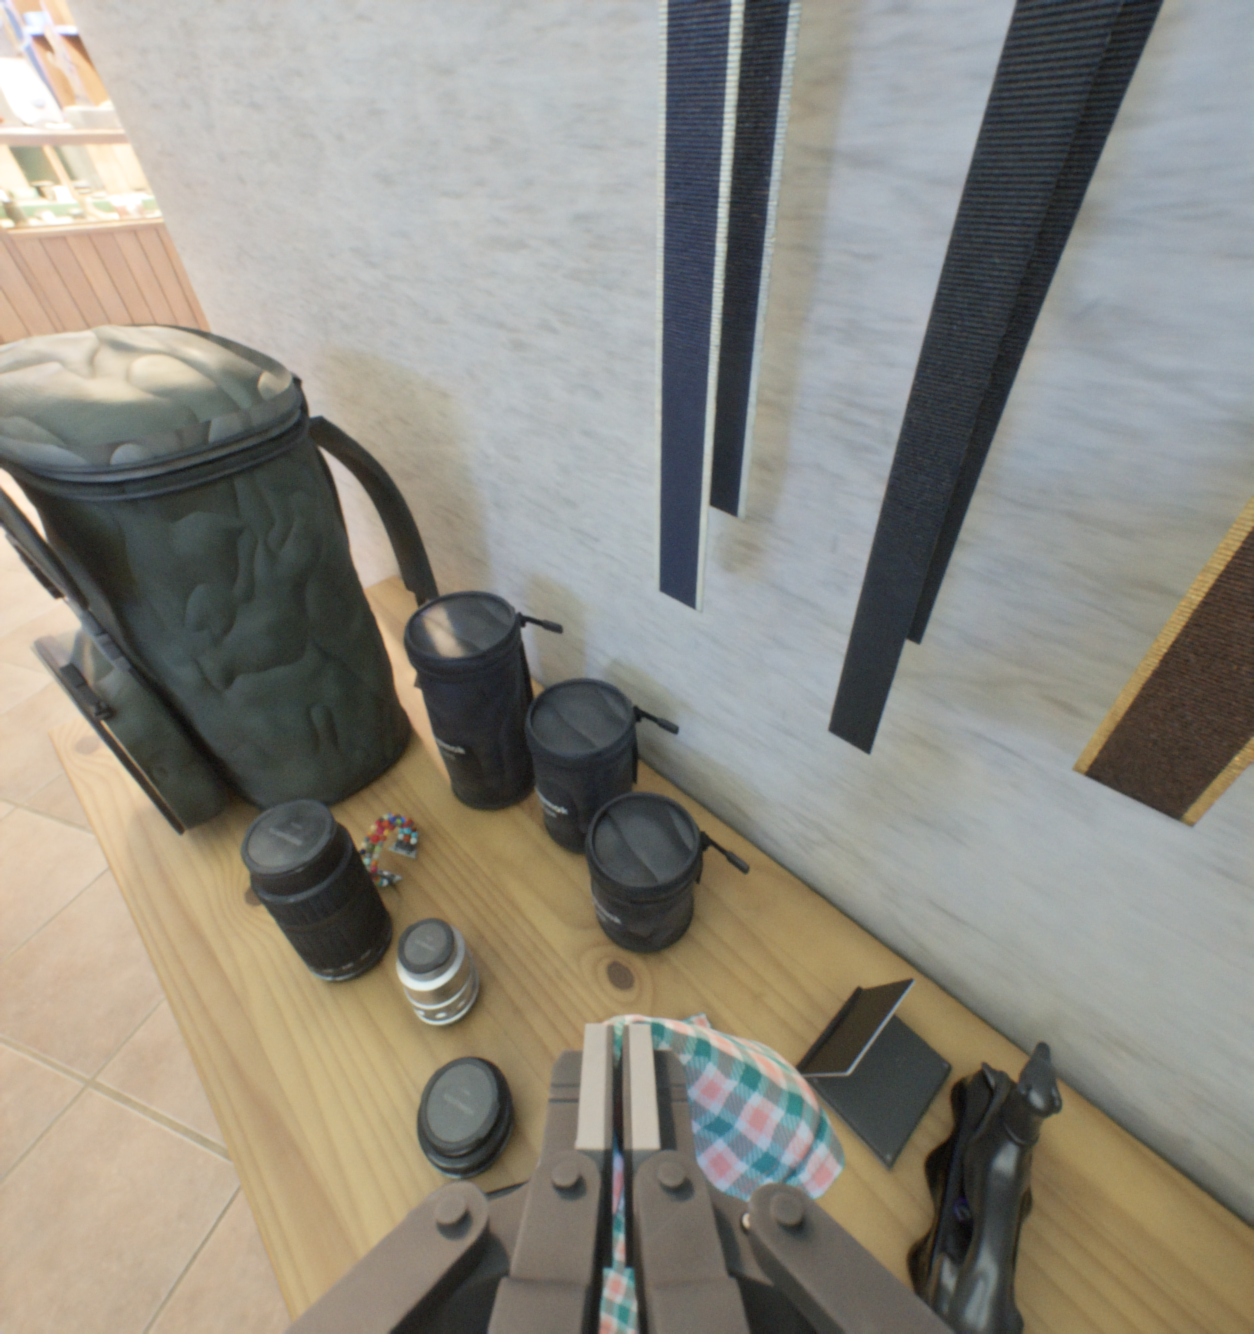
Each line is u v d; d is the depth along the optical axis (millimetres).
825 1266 104
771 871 617
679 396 330
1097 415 290
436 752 743
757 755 576
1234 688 222
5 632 1887
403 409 751
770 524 444
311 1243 439
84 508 460
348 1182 460
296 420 537
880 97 295
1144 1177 452
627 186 404
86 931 1211
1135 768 256
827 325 354
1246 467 266
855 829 529
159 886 633
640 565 569
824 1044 506
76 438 441
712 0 239
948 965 527
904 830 490
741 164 289
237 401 483
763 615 489
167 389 474
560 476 592
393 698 700
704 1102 179
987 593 360
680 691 615
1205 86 234
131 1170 950
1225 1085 405
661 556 398
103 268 3142
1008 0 256
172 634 523
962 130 280
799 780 550
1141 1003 417
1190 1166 454
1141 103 244
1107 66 203
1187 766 243
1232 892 347
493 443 647
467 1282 107
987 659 378
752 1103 181
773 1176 184
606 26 370
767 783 585
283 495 515
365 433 859
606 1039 153
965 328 227
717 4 239
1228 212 241
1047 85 189
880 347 340
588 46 383
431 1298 102
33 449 433
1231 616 213
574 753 539
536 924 587
